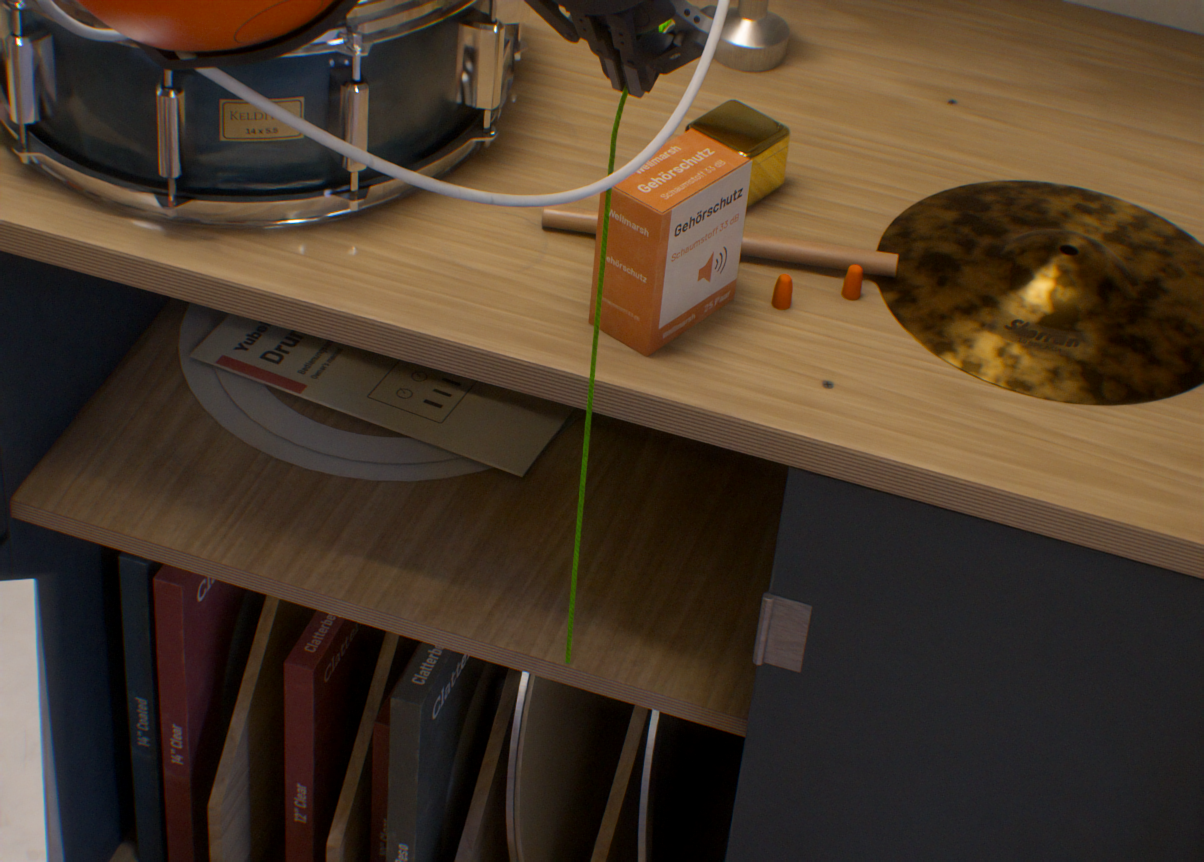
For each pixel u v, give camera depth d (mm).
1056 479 1575
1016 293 1700
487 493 1958
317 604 1868
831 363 1649
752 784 1795
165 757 2202
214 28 820
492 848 2204
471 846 2128
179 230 1711
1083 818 1711
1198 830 1683
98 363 2010
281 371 2044
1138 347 1672
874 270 1713
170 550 1887
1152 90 1945
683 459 2006
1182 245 1776
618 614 1866
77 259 1705
